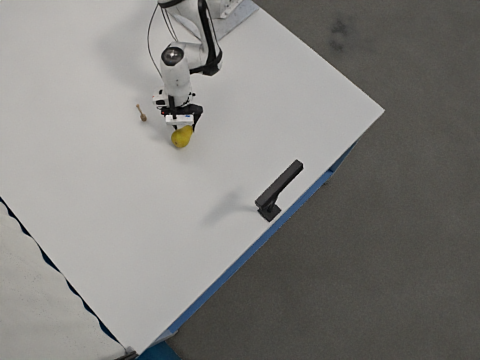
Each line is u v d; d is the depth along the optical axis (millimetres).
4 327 708
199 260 1297
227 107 1475
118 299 1251
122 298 1252
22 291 908
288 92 1503
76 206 1342
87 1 1616
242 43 1567
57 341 873
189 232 1325
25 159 1390
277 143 1435
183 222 1335
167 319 1236
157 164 1398
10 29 1565
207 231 1328
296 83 1516
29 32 1562
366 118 1478
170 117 1267
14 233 1173
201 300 1895
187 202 1358
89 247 1300
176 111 1284
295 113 1475
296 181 1392
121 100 1473
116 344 1178
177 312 1244
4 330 702
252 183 1385
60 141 1415
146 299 1254
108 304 1245
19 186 1358
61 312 1030
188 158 1408
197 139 1432
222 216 1346
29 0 1613
